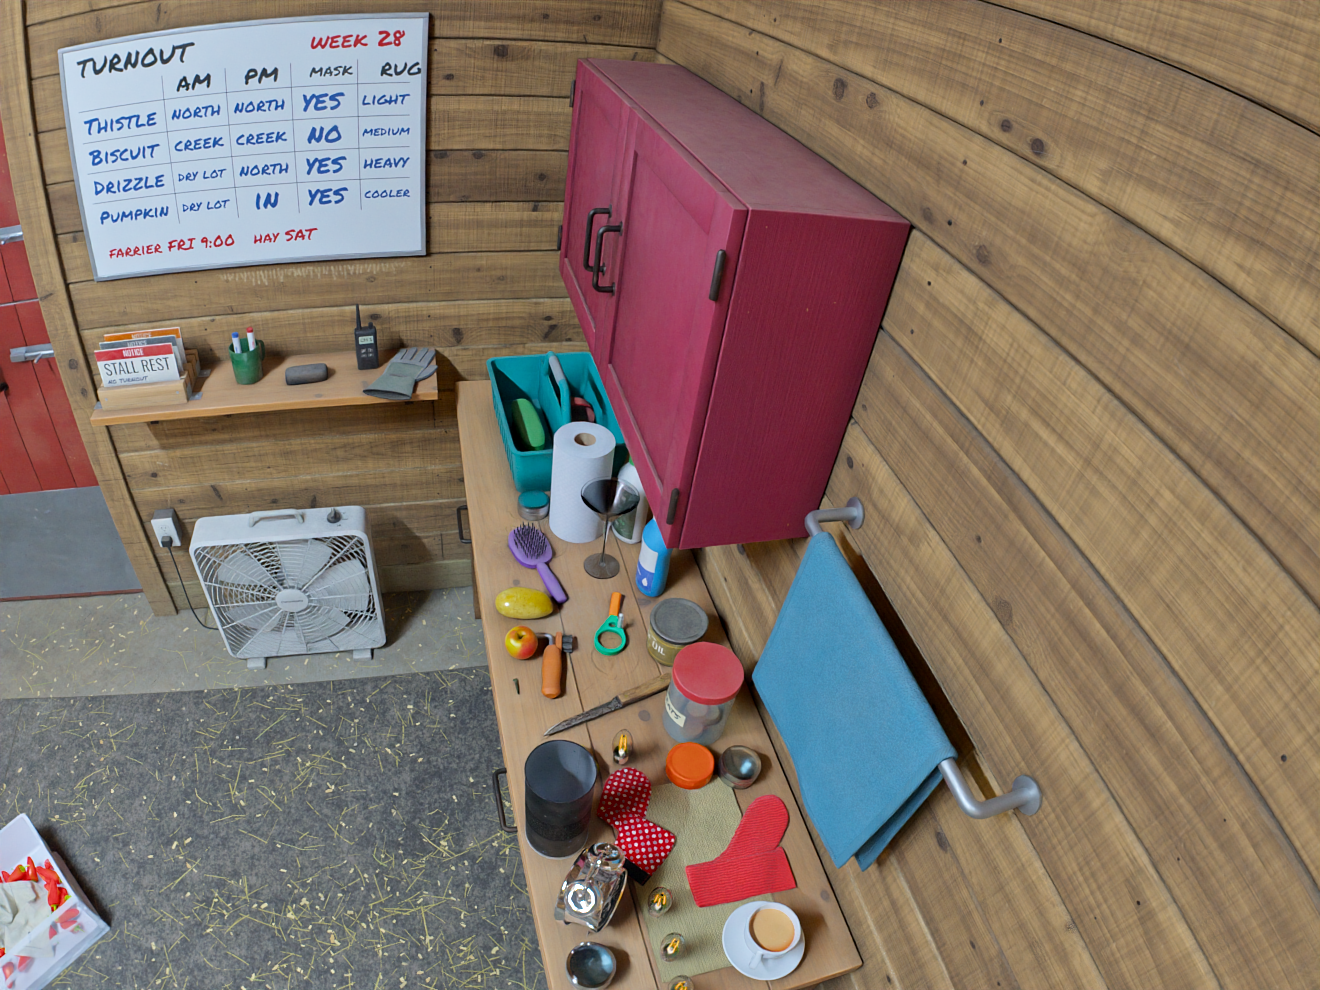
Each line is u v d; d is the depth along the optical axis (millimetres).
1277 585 443
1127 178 536
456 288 1936
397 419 2148
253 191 1589
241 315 1796
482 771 2148
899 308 884
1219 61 420
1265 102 394
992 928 754
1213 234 466
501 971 1710
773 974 990
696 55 1419
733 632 1487
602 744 1281
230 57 1368
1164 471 542
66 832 1692
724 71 1298
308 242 1718
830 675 922
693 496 1030
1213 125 443
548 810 1001
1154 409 547
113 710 2030
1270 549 450
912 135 811
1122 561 591
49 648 2131
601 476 1548
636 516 1613
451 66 1556
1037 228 649
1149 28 473
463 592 2663
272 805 1933
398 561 2509
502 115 1668
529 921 1827
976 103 697
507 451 1786
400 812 2002
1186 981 488
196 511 2138
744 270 820
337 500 2274
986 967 761
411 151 1651
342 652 2382
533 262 1950
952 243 774
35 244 1450
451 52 1534
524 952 1759
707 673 1241
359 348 1851
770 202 798
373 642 2390
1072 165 592
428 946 1726
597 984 939
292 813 1929
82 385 1733
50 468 1961
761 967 1001
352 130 1574
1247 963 431
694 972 994
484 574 1539
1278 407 434
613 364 1332
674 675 1233
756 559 1357
